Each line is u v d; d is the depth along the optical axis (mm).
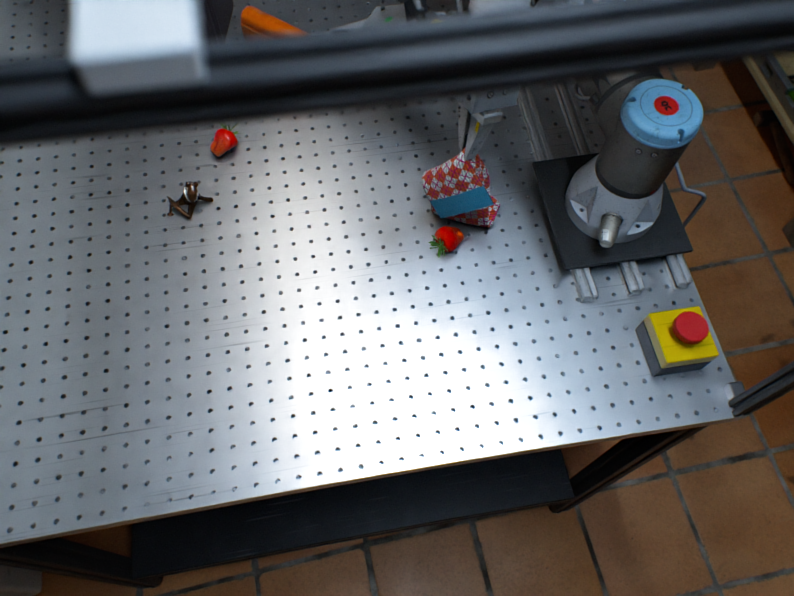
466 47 230
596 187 912
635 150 817
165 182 1018
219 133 1020
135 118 230
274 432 856
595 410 877
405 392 881
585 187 930
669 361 851
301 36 230
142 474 831
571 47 233
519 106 1090
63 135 230
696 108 799
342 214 1000
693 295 952
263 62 231
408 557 1617
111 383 880
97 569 1211
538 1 1077
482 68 234
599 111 862
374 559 1613
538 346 914
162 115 230
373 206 1007
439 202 929
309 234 984
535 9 238
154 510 814
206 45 228
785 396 1811
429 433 859
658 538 1648
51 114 221
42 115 221
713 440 1755
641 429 867
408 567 1607
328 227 990
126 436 851
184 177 1022
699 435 1760
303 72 224
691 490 1699
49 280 943
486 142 1063
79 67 206
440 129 1073
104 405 868
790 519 1675
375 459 843
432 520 1431
